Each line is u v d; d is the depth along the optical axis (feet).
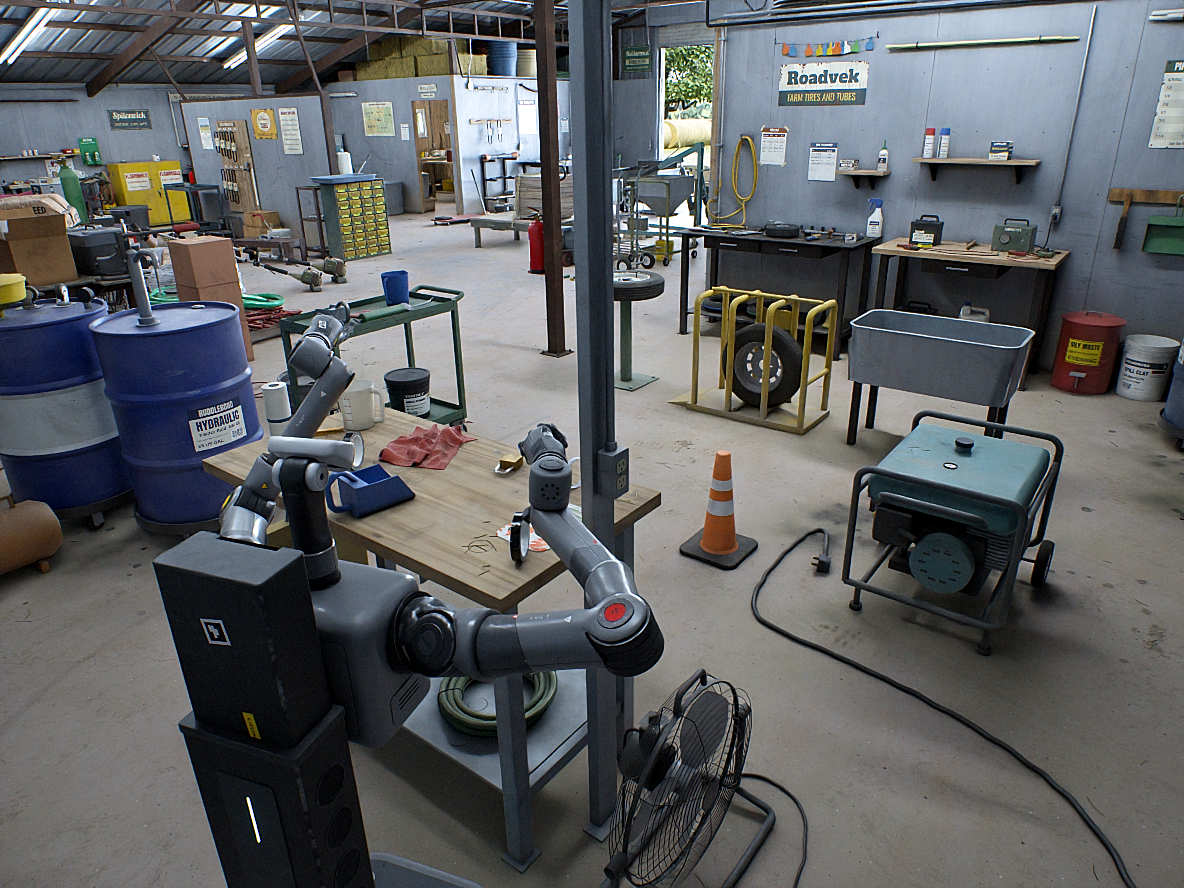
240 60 44.377
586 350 5.200
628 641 3.403
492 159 48.973
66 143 43.296
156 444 10.736
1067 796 7.021
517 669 3.665
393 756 7.677
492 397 17.388
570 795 7.203
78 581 10.687
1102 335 16.413
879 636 9.296
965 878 6.336
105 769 7.558
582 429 5.450
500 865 6.535
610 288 5.061
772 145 20.756
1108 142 16.344
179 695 8.532
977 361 12.654
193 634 3.492
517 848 6.452
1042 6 16.292
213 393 10.800
